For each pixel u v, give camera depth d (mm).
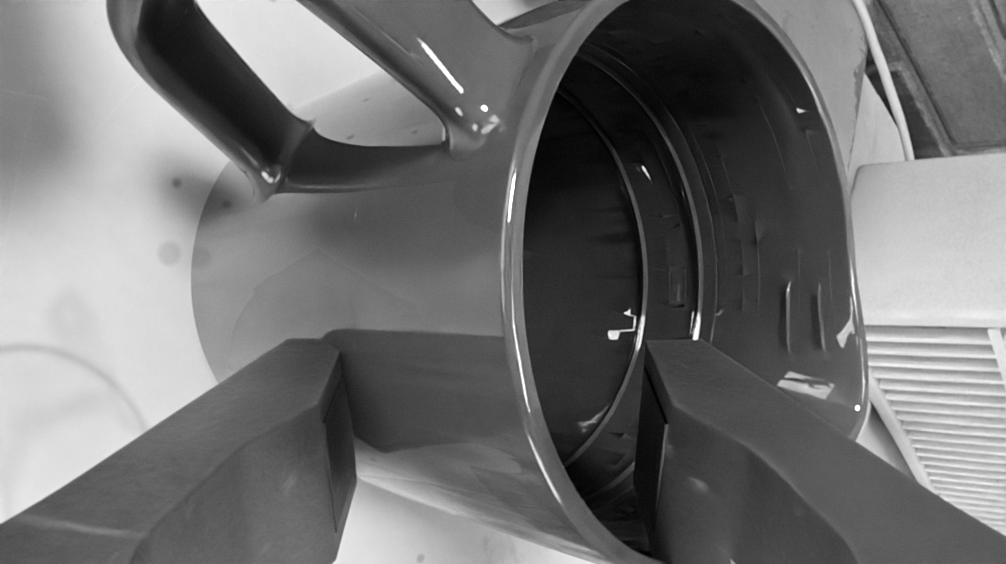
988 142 500
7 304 138
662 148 160
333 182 114
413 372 97
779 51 124
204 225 155
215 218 151
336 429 105
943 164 359
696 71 138
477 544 216
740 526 88
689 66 137
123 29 96
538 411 84
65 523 69
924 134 522
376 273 100
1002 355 313
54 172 144
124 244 154
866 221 374
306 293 116
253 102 124
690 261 167
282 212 125
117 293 153
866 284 352
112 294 153
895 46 461
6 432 137
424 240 92
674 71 140
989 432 377
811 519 74
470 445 93
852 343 141
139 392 156
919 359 358
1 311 137
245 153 126
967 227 328
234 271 138
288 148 131
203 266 152
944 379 356
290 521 94
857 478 78
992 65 429
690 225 165
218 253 146
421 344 94
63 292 146
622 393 170
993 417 369
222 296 143
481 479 97
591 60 143
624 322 180
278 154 130
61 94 145
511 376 82
